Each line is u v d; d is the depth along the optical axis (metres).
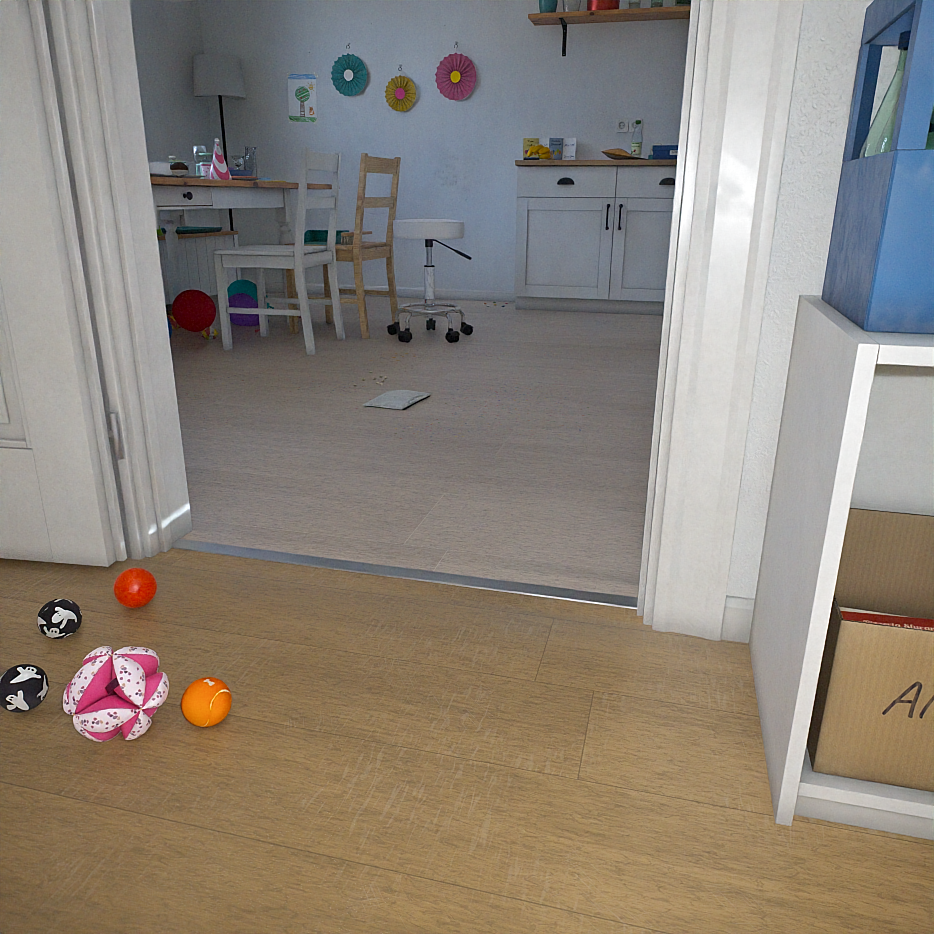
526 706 1.099
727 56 1.008
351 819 0.897
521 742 1.026
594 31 4.721
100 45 1.268
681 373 1.151
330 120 5.296
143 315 1.449
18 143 1.235
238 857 0.844
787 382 1.107
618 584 1.449
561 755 1.003
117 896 0.796
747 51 1.002
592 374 3.177
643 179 4.522
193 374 3.120
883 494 1.126
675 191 1.112
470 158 5.141
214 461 2.101
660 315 4.798
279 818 0.898
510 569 1.504
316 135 5.353
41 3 1.196
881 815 0.880
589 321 4.546
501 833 0.879
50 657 1.206
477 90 4.996
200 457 2.132
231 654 1.218
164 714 1.076
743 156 1.040
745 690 1.139
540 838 0.873
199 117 5.390
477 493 1.889
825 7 0.976
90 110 1.275
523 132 5.006
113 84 1.321
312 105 5.293
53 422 1.391
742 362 1.119
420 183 5.276
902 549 1.124
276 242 5.676
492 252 5.301
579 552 1.578
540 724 1.062
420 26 4.962
